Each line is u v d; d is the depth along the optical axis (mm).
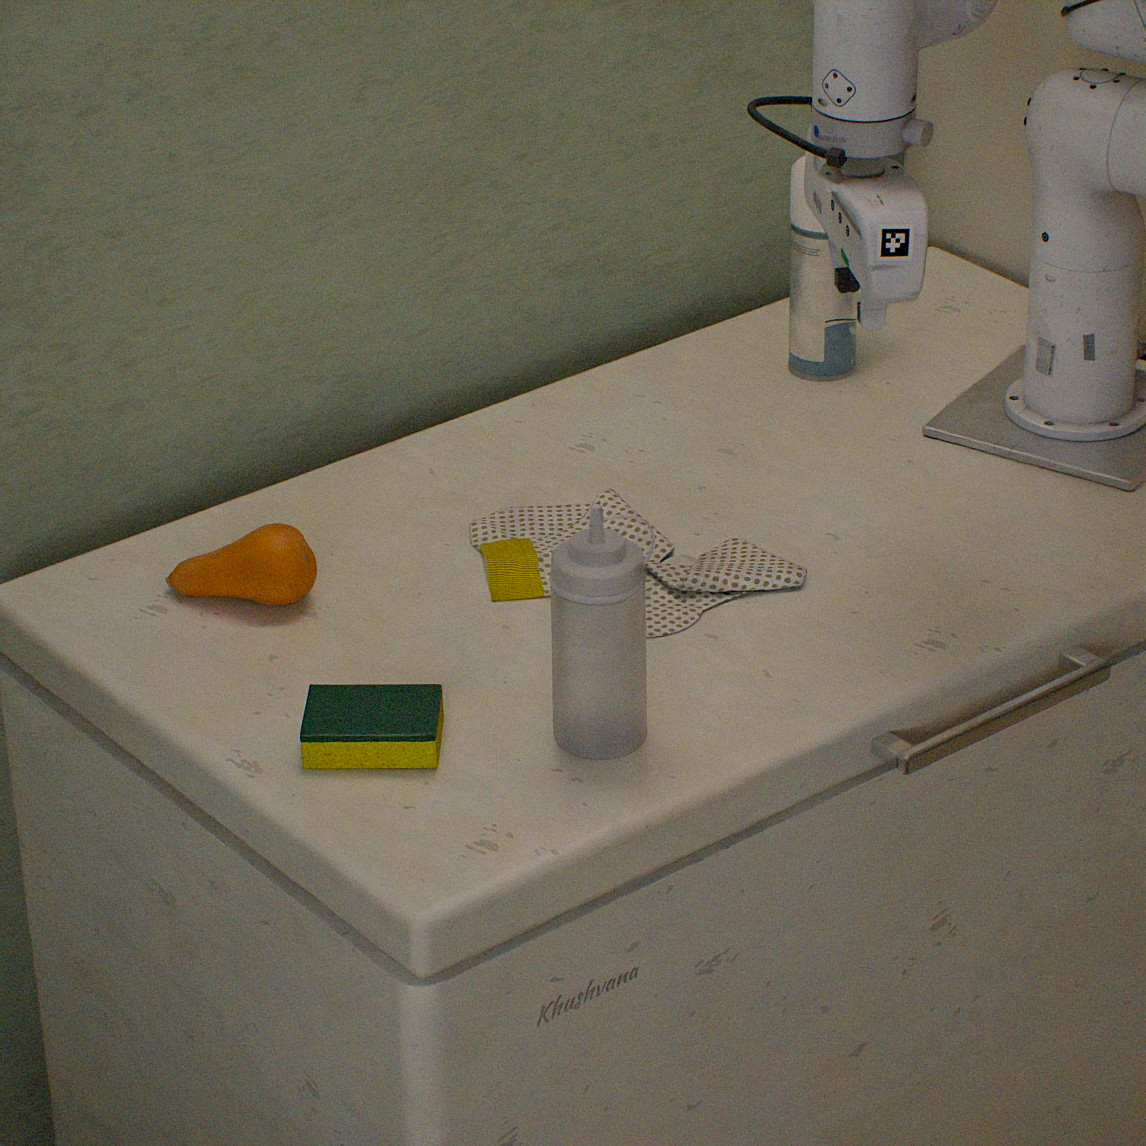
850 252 2442
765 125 2455
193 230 2798
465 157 2952
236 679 2578
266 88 2787
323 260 2898
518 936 2389
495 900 2336
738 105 3136
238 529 2785
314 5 2784
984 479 2837
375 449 2906
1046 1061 2867
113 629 2647
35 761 2731
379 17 2831
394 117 2884
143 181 2746
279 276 2875
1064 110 2756
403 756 2456
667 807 2418
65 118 2675
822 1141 2707
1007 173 3180
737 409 2959
